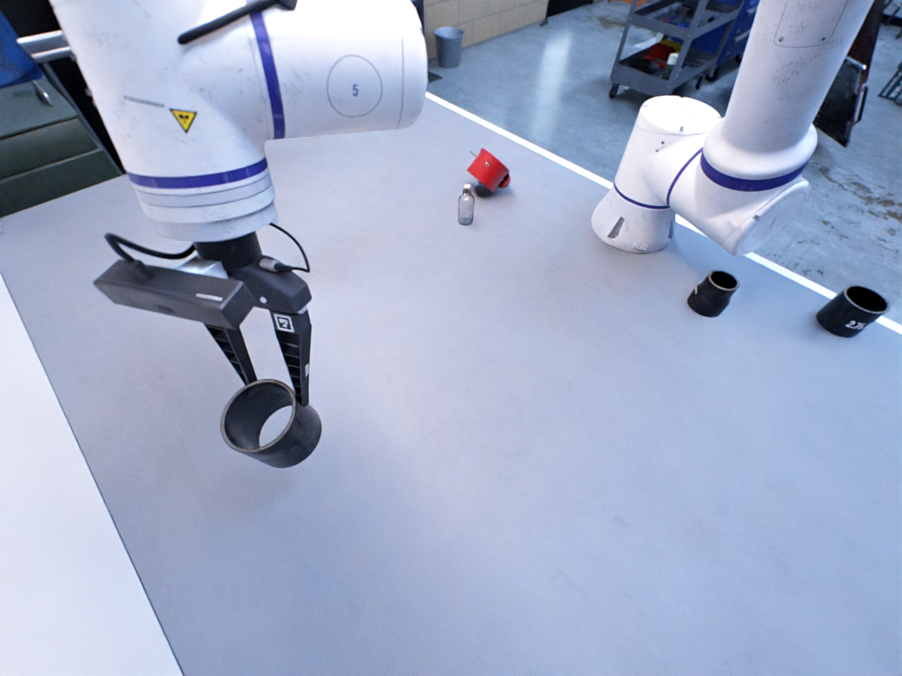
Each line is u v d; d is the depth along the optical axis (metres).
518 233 1.033
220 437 0.691
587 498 0.644
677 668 0.520
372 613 0.548
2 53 1.719
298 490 0.642
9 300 0.845
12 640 0.332
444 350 0.810
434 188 1.143
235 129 0.298
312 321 0.847
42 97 1.484
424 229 1.034
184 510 0.620
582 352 0.815
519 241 1.015
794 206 0.743
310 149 1.252
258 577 0.570
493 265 0.961
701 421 0.730
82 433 0.690
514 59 3.926
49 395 0.707
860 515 0.639
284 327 0.402
